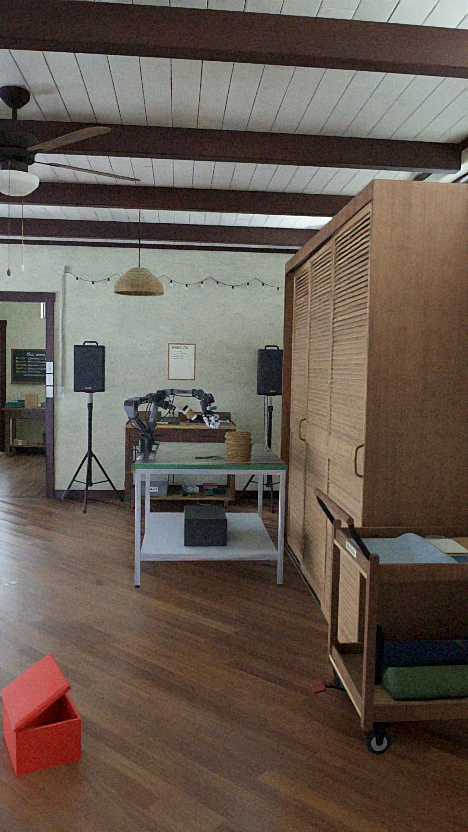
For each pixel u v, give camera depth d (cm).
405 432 297.7
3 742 244.2
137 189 468.1
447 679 252.2
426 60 241.9
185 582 434.2
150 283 482.5
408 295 293.1
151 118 340.0
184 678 299.3
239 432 443.8
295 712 271.3
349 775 228.9
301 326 492.1
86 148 347.9
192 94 308.9
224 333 705.1
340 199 482.1
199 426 645.8
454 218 292.5
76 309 688.8
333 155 360.3
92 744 244.7
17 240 676.3
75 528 571.6
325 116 332.5
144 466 414.5
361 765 234.9
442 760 238.6
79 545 517.8
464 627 307.4
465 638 307.8
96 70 285.0
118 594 408.4
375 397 295.2
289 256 705.5
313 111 326.3
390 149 363.0
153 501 694.0
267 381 662.4
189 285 697.9
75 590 413.7
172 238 590.4
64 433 697.1
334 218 360.1
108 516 620.2
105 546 516.7
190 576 447.0
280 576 429.0
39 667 249.8
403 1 225.9
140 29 231.7
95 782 222.0
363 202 303.4
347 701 281.1
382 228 289.8
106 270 688.7
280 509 424.9
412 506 300.5
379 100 310.9
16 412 1004.3
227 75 287.8
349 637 323.8
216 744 246.7
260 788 220.8
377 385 294.8
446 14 233.4
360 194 308.6
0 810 206.3
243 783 223.4
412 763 236.6
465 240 293.7
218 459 442.0
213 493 675.6
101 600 397.1
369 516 299.0
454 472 301.2
